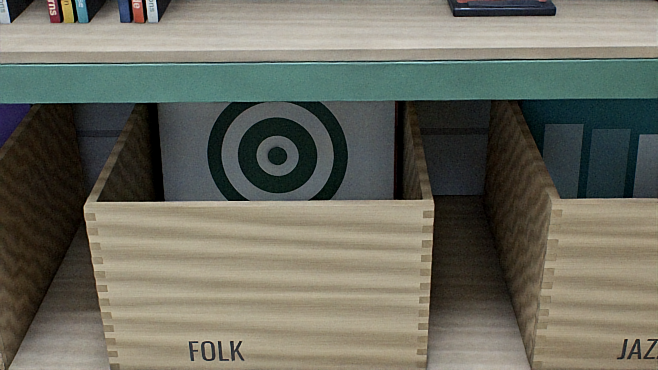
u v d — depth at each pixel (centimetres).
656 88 80.1
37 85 80.3
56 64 79.4
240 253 93.1
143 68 79.4
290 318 97.2
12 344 103.2
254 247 92.7
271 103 115.7
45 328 108.6
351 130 116.9
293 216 90.9
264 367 100.6
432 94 80.5
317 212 90.6
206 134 117.2
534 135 116.9
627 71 79.3
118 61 79.3
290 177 119.2
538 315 96.8
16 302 104.5
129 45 80.0
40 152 113.2
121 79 79.9
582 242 92.2
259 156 118.2
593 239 92.0
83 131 132.6
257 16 87.0
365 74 79.6
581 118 116.1
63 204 122.4
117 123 131.8
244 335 98.4
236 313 96.9
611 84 79.9
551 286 94.9
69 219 125.0
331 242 92.4
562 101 115.3
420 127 131.9
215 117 116.4
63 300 113.6
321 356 99.7
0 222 99.8
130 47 79.5
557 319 97.1
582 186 119.3
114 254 93.2
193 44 80.0
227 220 91.1
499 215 119.9
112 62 79.4
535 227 97.8
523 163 104.0
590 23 83.9
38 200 112.3
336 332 98.1
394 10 88.2
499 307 111.2
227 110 116.1
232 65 79.2
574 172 118.6
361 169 118.7
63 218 122.3
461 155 134.1
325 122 116.5
